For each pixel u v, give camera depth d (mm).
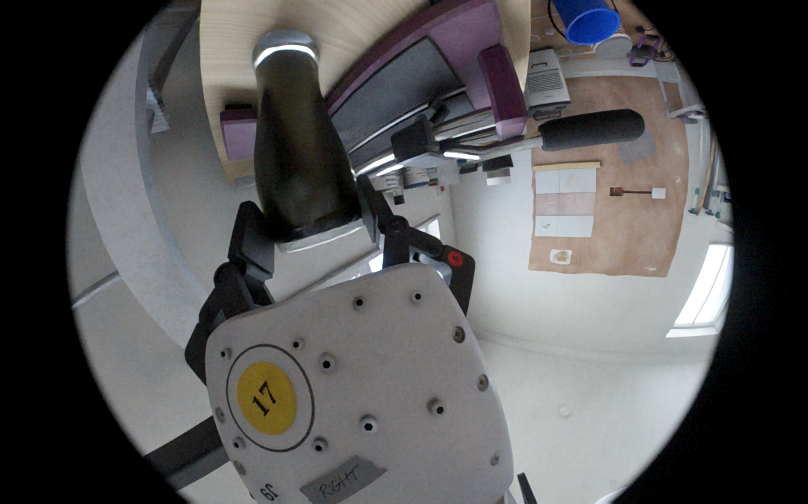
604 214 704
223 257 273
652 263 428
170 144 131
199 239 225
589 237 836
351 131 198
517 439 631
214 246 255
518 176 1083
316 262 488
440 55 81
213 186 243
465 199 1460
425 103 160
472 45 70
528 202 1105
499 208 1285
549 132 93
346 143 236
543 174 943
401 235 70
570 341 1111
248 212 62
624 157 459
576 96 532
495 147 134
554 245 1062
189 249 205
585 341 982
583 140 77
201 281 225
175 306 54
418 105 167
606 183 629
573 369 933
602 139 65
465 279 70
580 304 991
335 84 123
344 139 218
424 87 126
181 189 179
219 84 54
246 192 312
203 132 192
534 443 527
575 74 443
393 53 79
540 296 1266
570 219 908
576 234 904
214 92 57
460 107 176
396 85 117
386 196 760
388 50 77
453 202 1551
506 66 70
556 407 709
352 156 315
